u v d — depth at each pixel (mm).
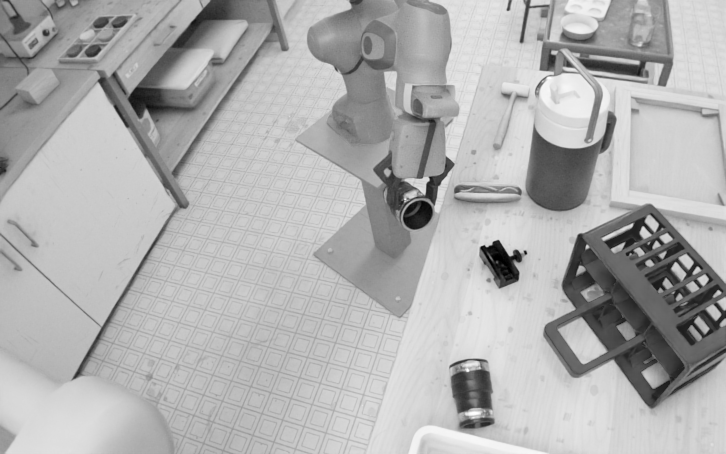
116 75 1794
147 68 1918
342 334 1891
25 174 1502
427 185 1020
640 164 1185
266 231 2211
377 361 1814
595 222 1113
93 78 1664
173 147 2349
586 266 948
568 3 1612
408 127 913
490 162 1250
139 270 2182
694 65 2479
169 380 1870
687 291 885
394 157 937
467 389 876
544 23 2813
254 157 2481
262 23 2862
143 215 2056
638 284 816
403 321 1889
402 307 1908
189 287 2097
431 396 946
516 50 2698
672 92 1314
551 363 950
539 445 869
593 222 1114
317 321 1934
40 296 1631
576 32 1532
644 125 1253
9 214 1471
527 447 871
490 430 896
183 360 1911
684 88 2391
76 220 1730
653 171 1168
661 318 777
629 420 869
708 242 1046
